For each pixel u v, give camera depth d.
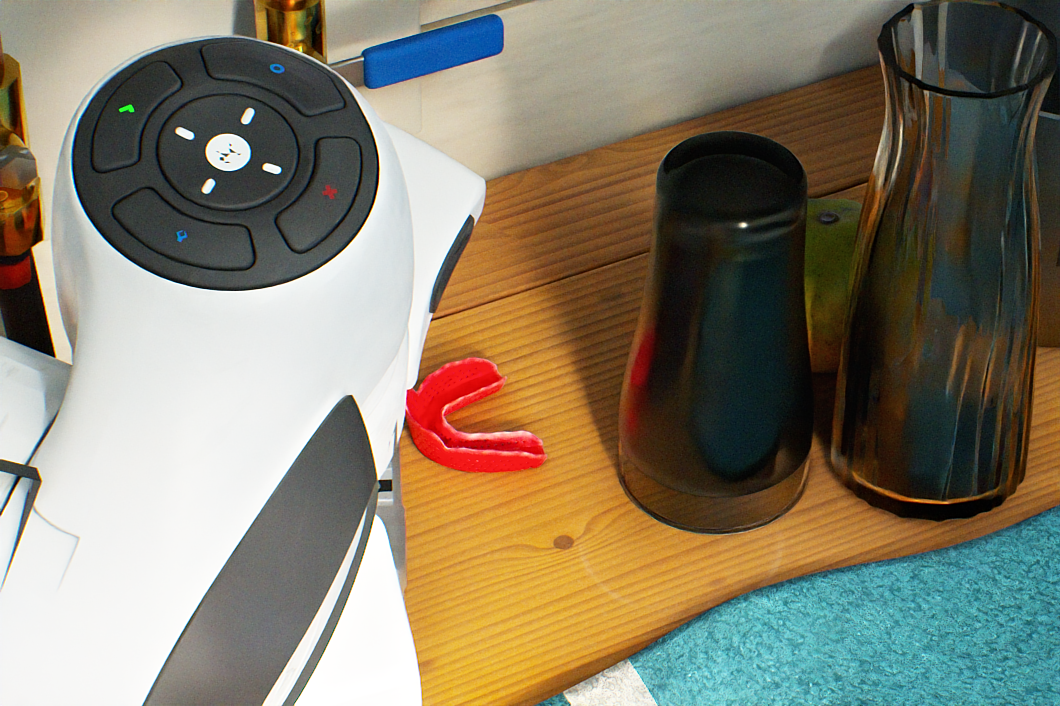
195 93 0.713
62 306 0.749
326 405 0.737
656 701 1.153
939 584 1.210
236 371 0.702
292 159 0.709
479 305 1.321
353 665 0.873
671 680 1.161
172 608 0.700
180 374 0.697
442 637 1.176
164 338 0.695
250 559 0.712
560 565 1.209
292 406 0.719
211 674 0.705
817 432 1.278
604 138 1.411
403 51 1.202
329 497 0.731
